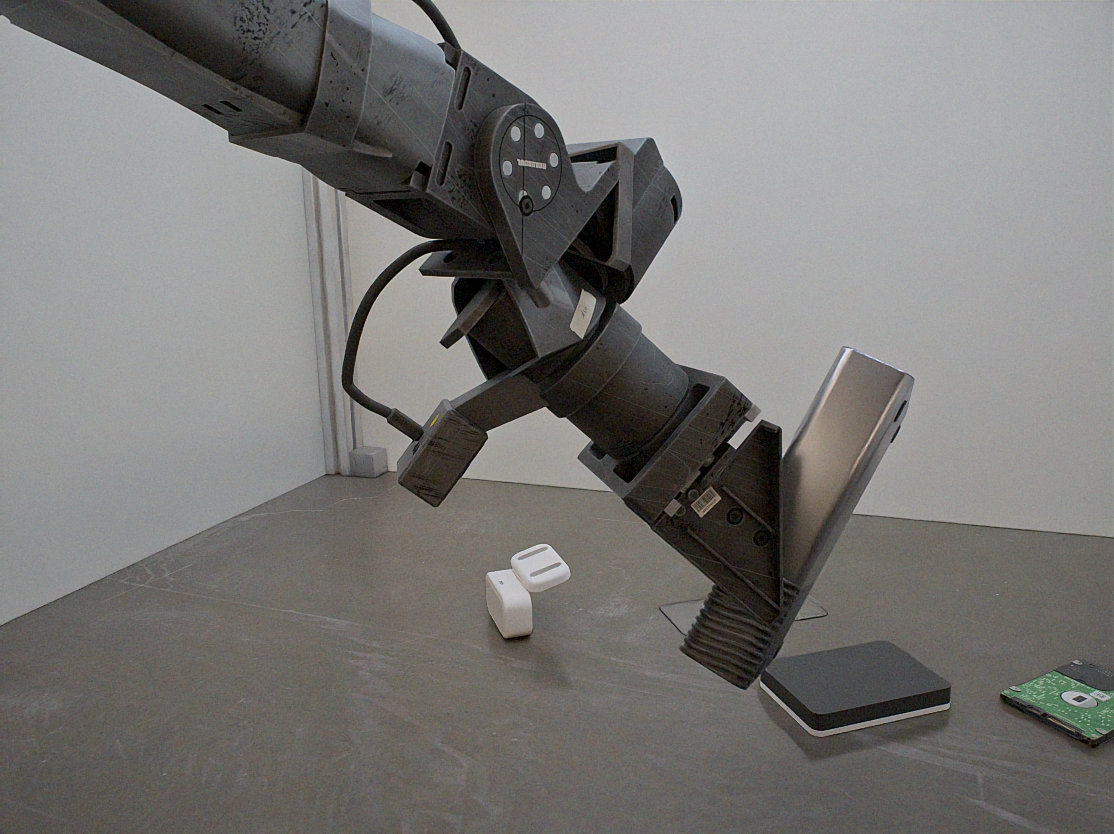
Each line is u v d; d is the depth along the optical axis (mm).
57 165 828
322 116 290
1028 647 726
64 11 241
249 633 777
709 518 417
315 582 884
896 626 767
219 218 1032
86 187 859
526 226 354
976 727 615
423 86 316
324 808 544
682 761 583
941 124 935
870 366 437
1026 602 809
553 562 773
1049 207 917
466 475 1227
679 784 560
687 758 587
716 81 1004
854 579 867
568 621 788
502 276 368
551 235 366
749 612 426
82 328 864
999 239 939
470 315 388
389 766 584
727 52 993
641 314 1092
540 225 360
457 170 335
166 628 790
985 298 956
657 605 817
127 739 620
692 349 1079
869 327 1003
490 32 1083
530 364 394
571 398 408
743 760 583
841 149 974
